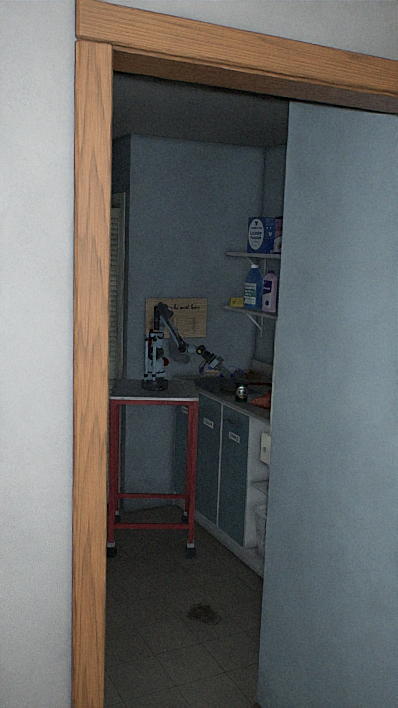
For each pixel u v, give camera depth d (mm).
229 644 3056
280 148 4365
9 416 1043
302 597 2250
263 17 1126
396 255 1790
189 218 4370
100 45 999
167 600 3411
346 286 1979
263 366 4602
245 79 1178
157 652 2977
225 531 3972
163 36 1039
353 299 1954
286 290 2258
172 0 1052
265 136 4043
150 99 3103
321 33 1180
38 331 1042
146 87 2863
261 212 4601
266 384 4303
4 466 1052
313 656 2208
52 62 987
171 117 3534
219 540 4108
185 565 3787
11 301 1016
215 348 4615
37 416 1063
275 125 3660
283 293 2275
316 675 2197
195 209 4379
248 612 3327
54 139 1006
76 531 1109
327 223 2047
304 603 2241
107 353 1083
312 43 1163
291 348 2246
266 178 4528
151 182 4214
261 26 1127
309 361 2159
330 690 2133
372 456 1909
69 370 1074
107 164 1033
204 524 4283
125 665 2878
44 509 1094
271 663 2445
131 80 2747
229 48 1091
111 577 3623
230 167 4443
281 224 4276
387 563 1872
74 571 1122
